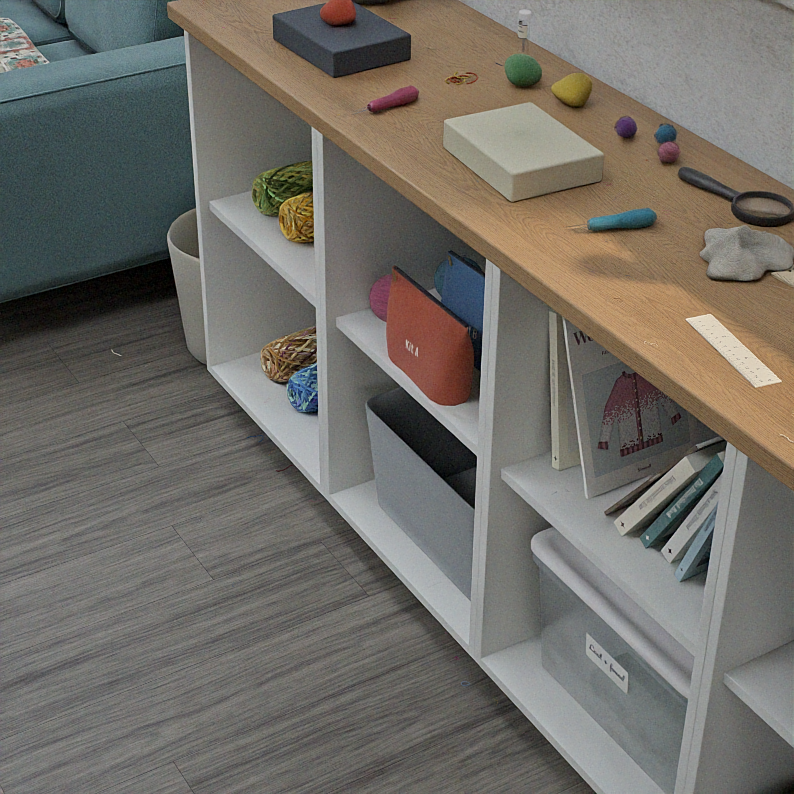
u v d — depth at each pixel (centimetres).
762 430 176.2
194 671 266.5
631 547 222.1
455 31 274.1
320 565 289.4
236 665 267.8
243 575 287.0
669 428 235.9
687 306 198.2
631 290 201.4
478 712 259.2
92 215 337.1
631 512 220.0
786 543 194.8
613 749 240.9
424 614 278.7
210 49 273.6
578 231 214.3
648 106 252.0
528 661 256.6
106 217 339.1
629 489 233.1
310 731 255.4
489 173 224.4
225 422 326.6
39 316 360.5
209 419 327.5
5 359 345.6
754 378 184.6
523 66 251.6
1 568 288.0
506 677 253.5
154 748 252.1
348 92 252.1
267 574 287.2
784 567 197.2
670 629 209.7
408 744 253.3
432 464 293.5
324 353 276.0
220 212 304.3
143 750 251.7
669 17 241.5
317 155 256.3
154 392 335.5
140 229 344.9
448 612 266.1
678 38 241.0
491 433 232.5
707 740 207.8
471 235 215.2
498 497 240.0
